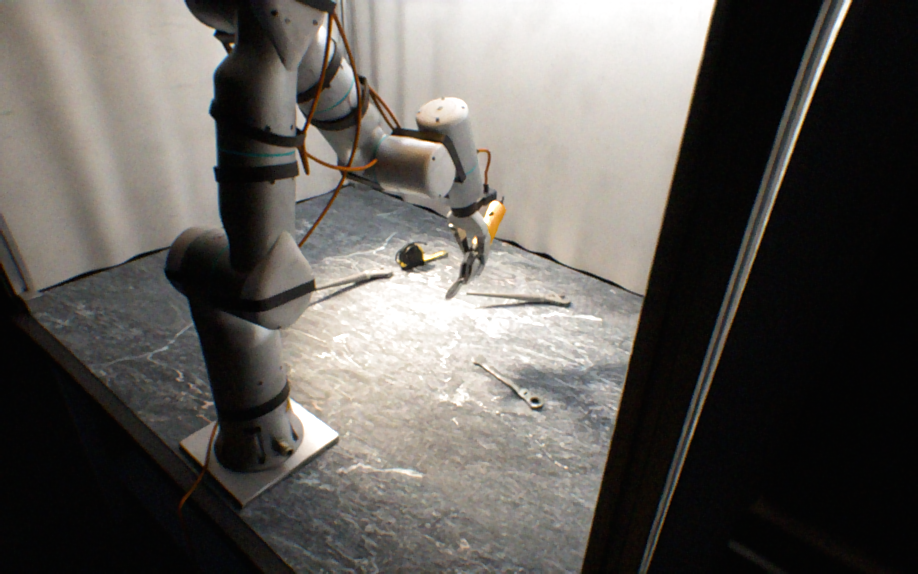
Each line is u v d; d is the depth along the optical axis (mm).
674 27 1332
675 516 406
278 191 823
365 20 1931
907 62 313
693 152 284
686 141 284
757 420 439
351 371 1320
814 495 2152
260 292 838
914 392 2663
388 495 1046
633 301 1614
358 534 979
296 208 2026
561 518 1021
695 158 284
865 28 251
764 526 2030
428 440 1157
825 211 332
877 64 279
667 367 350
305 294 910
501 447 1149
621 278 1670
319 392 1260
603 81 1481
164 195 1695
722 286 300
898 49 293
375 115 1019
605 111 1510
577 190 1647
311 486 1056
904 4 264
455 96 1793
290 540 965
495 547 969
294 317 912
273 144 790
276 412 1049
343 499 1035
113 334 1401
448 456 1125
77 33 1424
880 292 3379
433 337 1438
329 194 2138
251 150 784
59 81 1418
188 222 1786
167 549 1870
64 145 1472
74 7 1404
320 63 884
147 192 1663
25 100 1397
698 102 274
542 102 1612
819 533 2022
